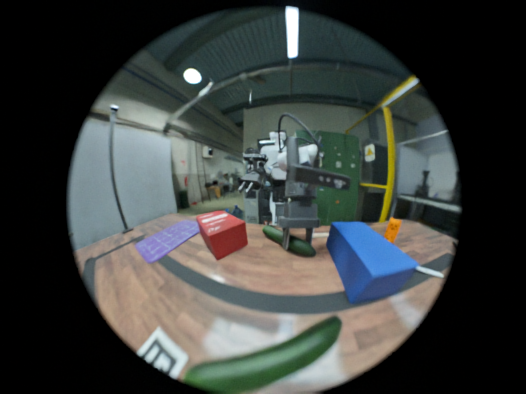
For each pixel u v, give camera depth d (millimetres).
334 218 1490
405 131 791
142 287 78
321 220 1557
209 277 155
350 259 119
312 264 189
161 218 461
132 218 1342
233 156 8357
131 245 170
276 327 73
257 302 114
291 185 231
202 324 66
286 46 1240
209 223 253
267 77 2873
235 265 200
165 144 2106
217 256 209
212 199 5505
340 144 1171
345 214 1419
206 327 63
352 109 1182
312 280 147
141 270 110
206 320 73
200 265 184
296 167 133
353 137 1063
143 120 1407
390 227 144
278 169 667
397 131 905
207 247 258
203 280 145
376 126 1062
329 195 1430
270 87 3624
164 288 99
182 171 3690
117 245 140
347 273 115
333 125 1450
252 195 2030
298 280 153
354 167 1195
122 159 972
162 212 2315
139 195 1549
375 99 2296
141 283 84
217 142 5626
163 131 2230
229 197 5903
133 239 203
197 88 2797
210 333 57
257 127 1860
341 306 81
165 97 1733
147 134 1427
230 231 234
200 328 60
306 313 87
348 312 68
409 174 713
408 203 1184
